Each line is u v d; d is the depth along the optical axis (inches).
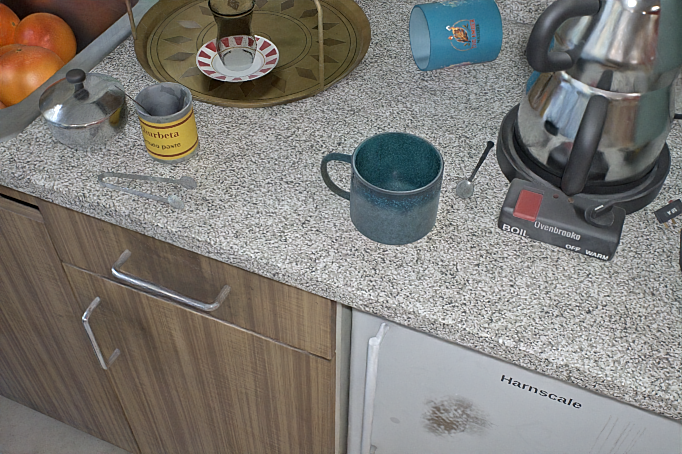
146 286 34.04
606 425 31.13
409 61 39.73
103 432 56.03
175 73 38.52
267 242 30.64
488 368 31.69
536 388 31.27
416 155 31.17
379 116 36.46
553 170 31.51
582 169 28.01
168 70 38.69
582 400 30.60
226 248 30.51
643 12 26.52
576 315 28.30
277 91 37.59
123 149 34.49
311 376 36.85
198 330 38.29
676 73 28.33
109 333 43.01
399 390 35.90
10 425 62.23
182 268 34.60
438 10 36.87
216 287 34.56
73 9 47.84
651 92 28.67
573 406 31.10
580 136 27.48
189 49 40.05
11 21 48.21
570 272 29.77
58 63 39.32
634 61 27.23
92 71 38.68
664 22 26.73
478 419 34.85
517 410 33.02
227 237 30.80
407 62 39.66
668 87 29.19
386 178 32.52
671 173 33.92
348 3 42.70
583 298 28.87
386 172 32.25
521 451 35.30
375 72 38.99
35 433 61.77
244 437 45.71
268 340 36.08
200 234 30.89
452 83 38.42
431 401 35.42
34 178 33.06
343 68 39.05
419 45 39.80
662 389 26.14
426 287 29.13
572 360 26.91
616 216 30.00
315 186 32.98
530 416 32.94
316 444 42.19
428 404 35.73
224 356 39.15
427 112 36.73
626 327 27.95
